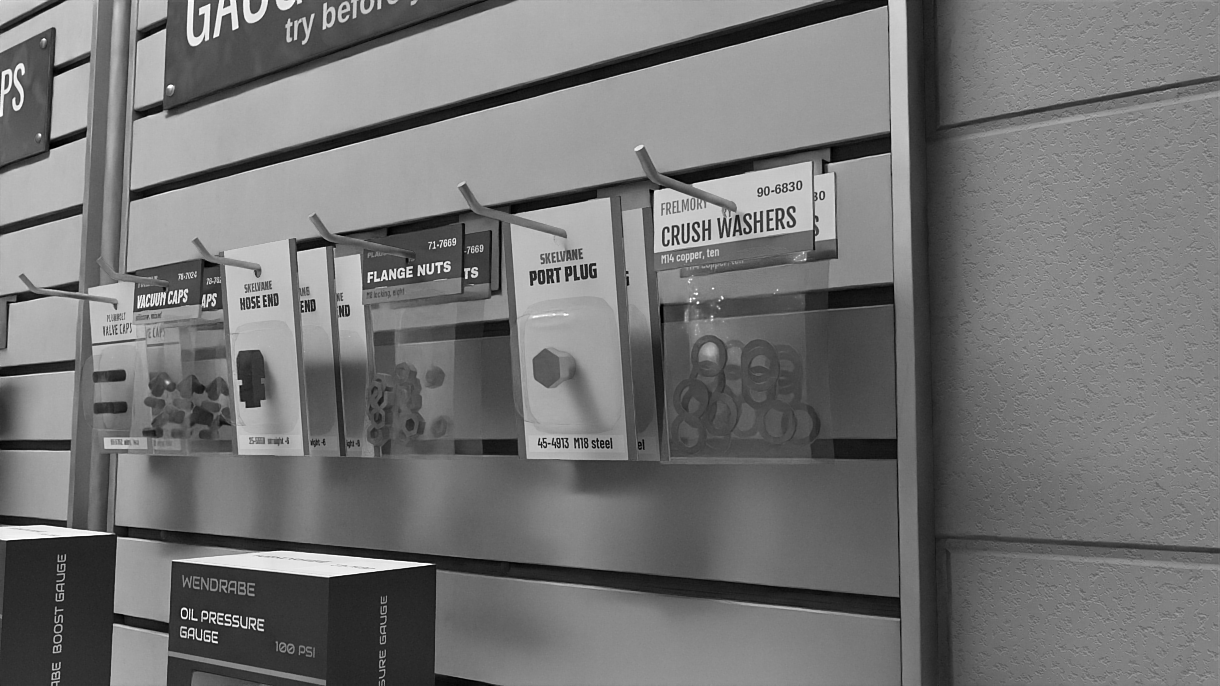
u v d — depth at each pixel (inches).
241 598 22.54
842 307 22.45
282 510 32.68
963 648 20.64
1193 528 18.42
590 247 23.32
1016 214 20.65
